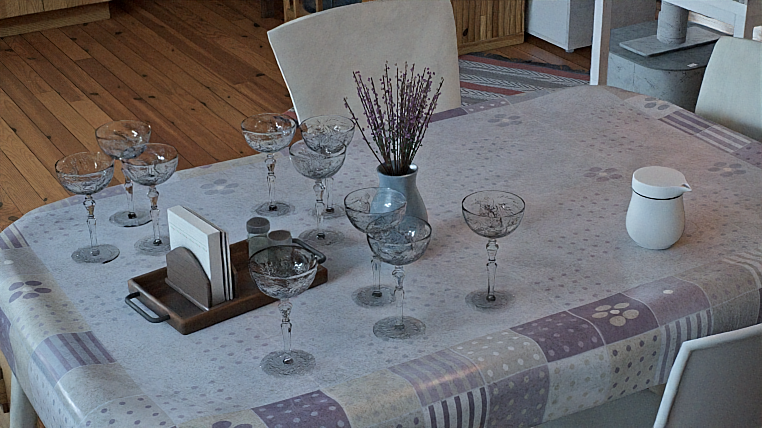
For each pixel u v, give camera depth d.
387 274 2.049
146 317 1.900
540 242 2.142
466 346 1.847
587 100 2.714
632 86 4.346
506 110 2.672
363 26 2.968
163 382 1.776
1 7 5.495
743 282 2.001
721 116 2.749
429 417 1.736
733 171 2.390
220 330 1.900
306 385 1.766
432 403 1.739
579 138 2.541
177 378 1.785
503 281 2.023
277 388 1.760
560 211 2.247
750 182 2.345
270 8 5.794
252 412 1.697
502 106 2.683
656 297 1.948
